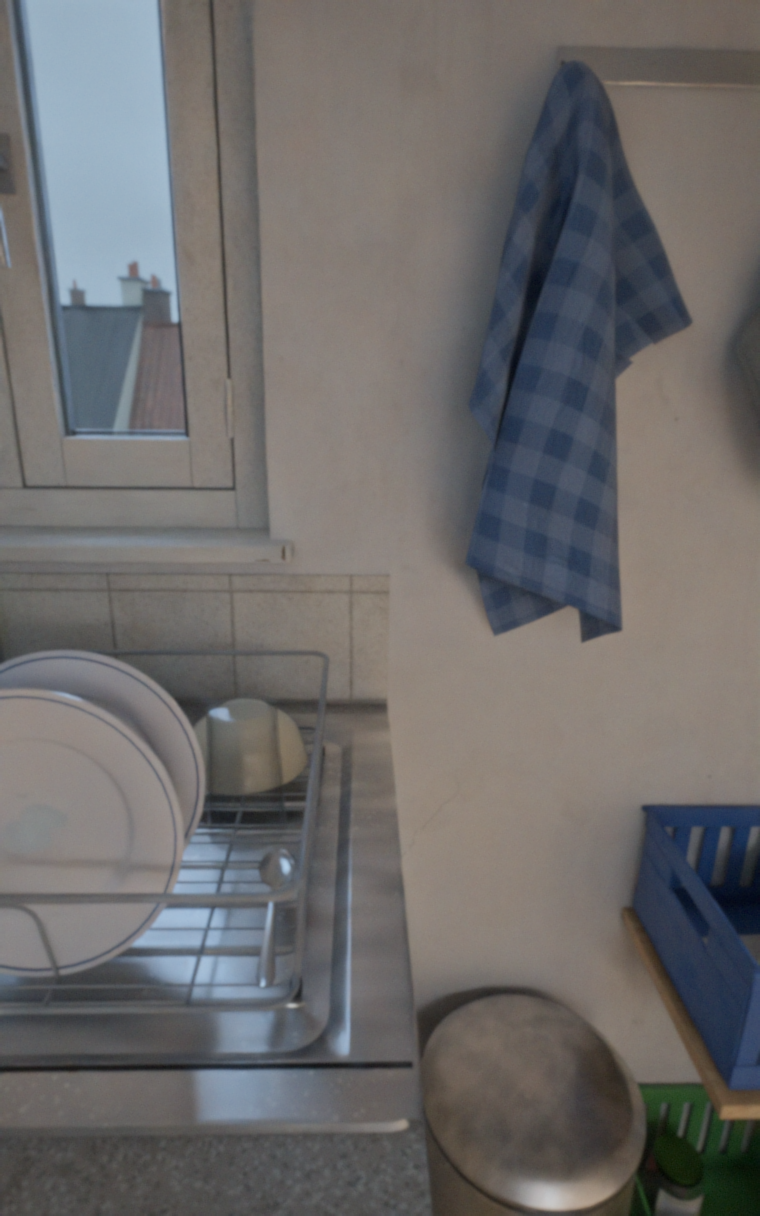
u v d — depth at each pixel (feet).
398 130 2.344
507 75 2.303
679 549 2.831
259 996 1.565
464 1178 2.699
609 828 3.246
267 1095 1.321
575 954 3.475
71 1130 1.259
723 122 2.362
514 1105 2.825
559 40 2.276
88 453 2.846
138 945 1.690
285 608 2.840
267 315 2.515
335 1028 1.472
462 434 2.666
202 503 2.919
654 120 2.354
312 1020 1.509
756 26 2.278
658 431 2.681
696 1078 3.762
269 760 2.200
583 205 2.104
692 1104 3.823
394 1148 1.247
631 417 2.662
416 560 2.818
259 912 1.813
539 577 2.262
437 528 2.779
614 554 2.254
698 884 2.699
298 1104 1.305
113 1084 1.337
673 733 3.097
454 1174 2.755
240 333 2.714
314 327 2.532
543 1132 2.738
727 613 2.924
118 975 1.614
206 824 2.030
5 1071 3.536
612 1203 2.665
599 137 2.108
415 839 3.239
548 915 3.395
